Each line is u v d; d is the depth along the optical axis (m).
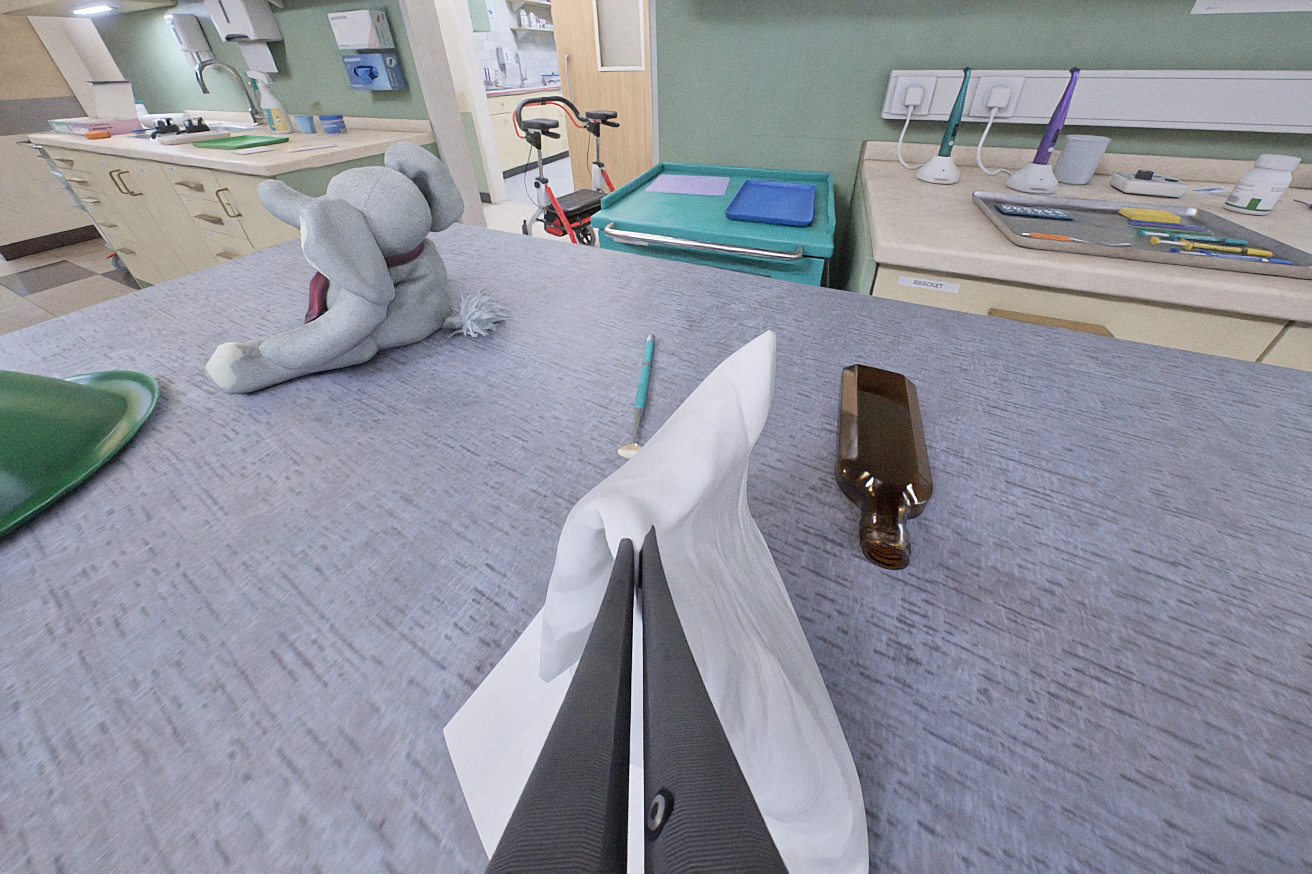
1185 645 0.206
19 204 2.720
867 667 0.203
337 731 0.184
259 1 1.679
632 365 0.411
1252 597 0.224
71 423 0.311
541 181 2.063
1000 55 0.916
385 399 0.372
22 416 0.289
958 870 0.149
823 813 0.131
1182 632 0.211
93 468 0.297
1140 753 0.174
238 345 0.368
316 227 0.306
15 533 0.263
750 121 1.184
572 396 0.374
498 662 0.206
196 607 0.227
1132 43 0.830
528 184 4.254
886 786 0.168
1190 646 0.206
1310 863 0.147
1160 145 0.880
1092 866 0.149
